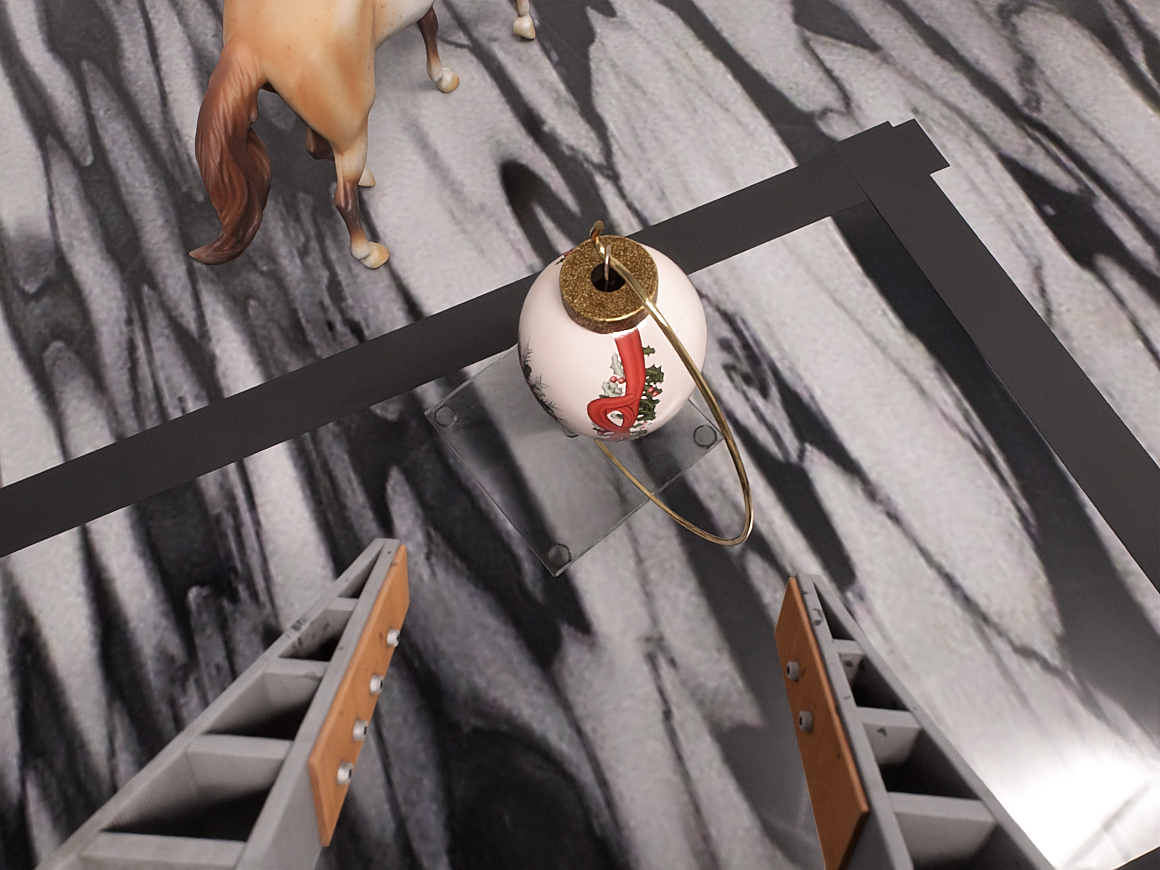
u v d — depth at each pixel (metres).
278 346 0.348
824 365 0.327
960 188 0.353
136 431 0.338
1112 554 0.292
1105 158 0.353
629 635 0.293
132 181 0.386
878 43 0.386
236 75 0.259
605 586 0.301
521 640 0.295
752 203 0.358
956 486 0.305
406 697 0.291
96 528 0.323
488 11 0.411
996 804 0.088
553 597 0.300
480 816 0.275
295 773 0.085
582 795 0.275
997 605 0.289
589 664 0.291
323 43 0.259
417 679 0.293
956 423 0.314
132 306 0.360
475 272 0.355
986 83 0.373
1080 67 0.372
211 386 0.343
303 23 0.255
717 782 0.274
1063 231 0.342
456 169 0.376
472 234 0.362
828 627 0.117
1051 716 0.274
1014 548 0.295
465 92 0.393
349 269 0.360
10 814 0.286
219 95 0.260
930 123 0.367
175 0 0.428
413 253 0.361
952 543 0.298
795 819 0.268
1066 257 0.337
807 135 0.369
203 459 0.331
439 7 0.414
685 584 0.299
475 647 0.296
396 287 0.355
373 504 0.319
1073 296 0.331
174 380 0.345
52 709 0.298
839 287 0.340
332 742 0.093
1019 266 0.337
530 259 0.355
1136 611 0.285
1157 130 0.357
